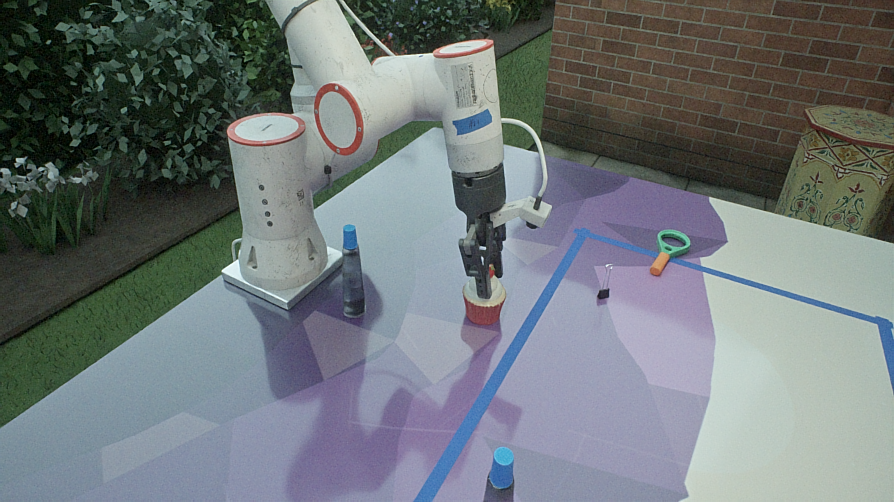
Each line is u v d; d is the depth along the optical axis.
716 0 3.005
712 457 0.647
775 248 1.028
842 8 2.742
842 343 0.817
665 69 3.280
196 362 0.748
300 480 0.607
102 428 0.655
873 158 2.057
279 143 0.767
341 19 0.658
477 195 0.725
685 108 3.309
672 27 3.170
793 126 3.054
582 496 0.601
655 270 0.940
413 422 0.677
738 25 2.998
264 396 0.704
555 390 0.727
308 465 0.623
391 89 0.678
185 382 0.718
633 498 0.601
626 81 3.426
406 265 0.950
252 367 0.744
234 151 0.779
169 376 0.726
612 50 3.395
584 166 1.300
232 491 0.594
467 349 0.785
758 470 0.634
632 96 3.443
